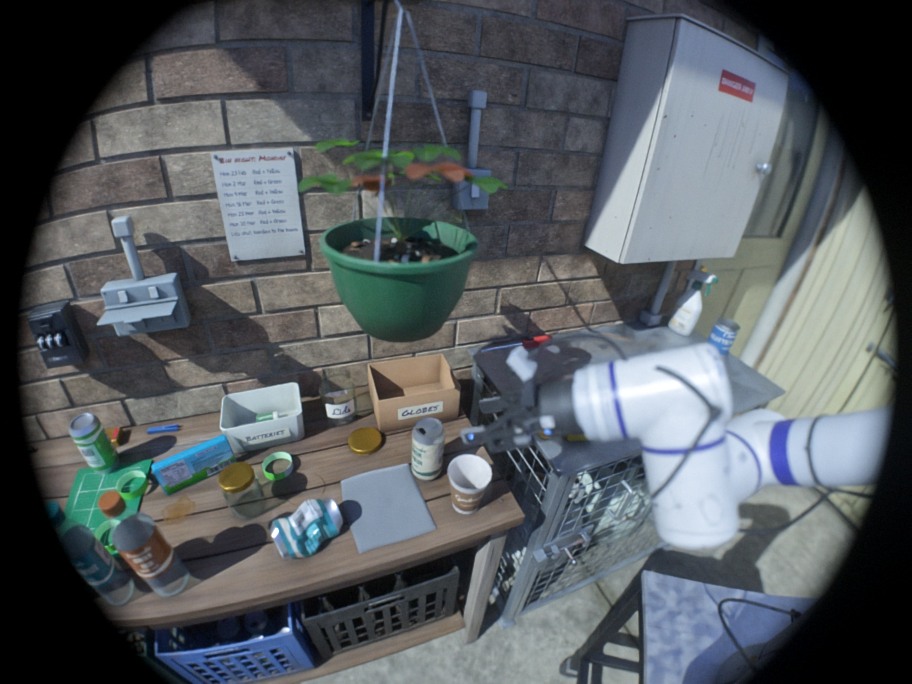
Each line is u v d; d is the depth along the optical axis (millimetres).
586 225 1037
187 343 803
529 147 859
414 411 898
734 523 408
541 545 950
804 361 1775
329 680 1050
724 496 405
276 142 674
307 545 637
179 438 831
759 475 434
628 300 1266
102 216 612
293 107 651
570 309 1187
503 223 944
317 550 652
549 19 717
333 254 524
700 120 794
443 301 578
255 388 927
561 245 1041
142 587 547
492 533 730
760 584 1347
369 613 919
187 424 870
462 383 1182
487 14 678
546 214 971
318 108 668
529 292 1086
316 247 804
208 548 628
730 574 1393
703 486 405
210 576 587
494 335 1126
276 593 583
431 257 625
